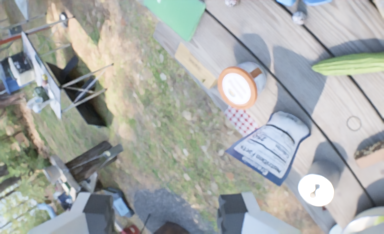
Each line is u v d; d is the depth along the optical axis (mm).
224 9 614
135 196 3873
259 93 600
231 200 107
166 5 734
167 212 3289
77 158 3469
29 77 2715
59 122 5371
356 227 514
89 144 4420
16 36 2722
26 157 10697
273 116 608
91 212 101
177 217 3131
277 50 556
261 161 512
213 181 2258
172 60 2000
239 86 596
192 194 2623
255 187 1889
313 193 521
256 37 583
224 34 648
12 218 10797
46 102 2425
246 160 515
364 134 455
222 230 103
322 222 983
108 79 2888
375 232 59
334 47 448
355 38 404
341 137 505
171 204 3091
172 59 1995
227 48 661
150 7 786
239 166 1934
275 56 566
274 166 496
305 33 486
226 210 100
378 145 418
